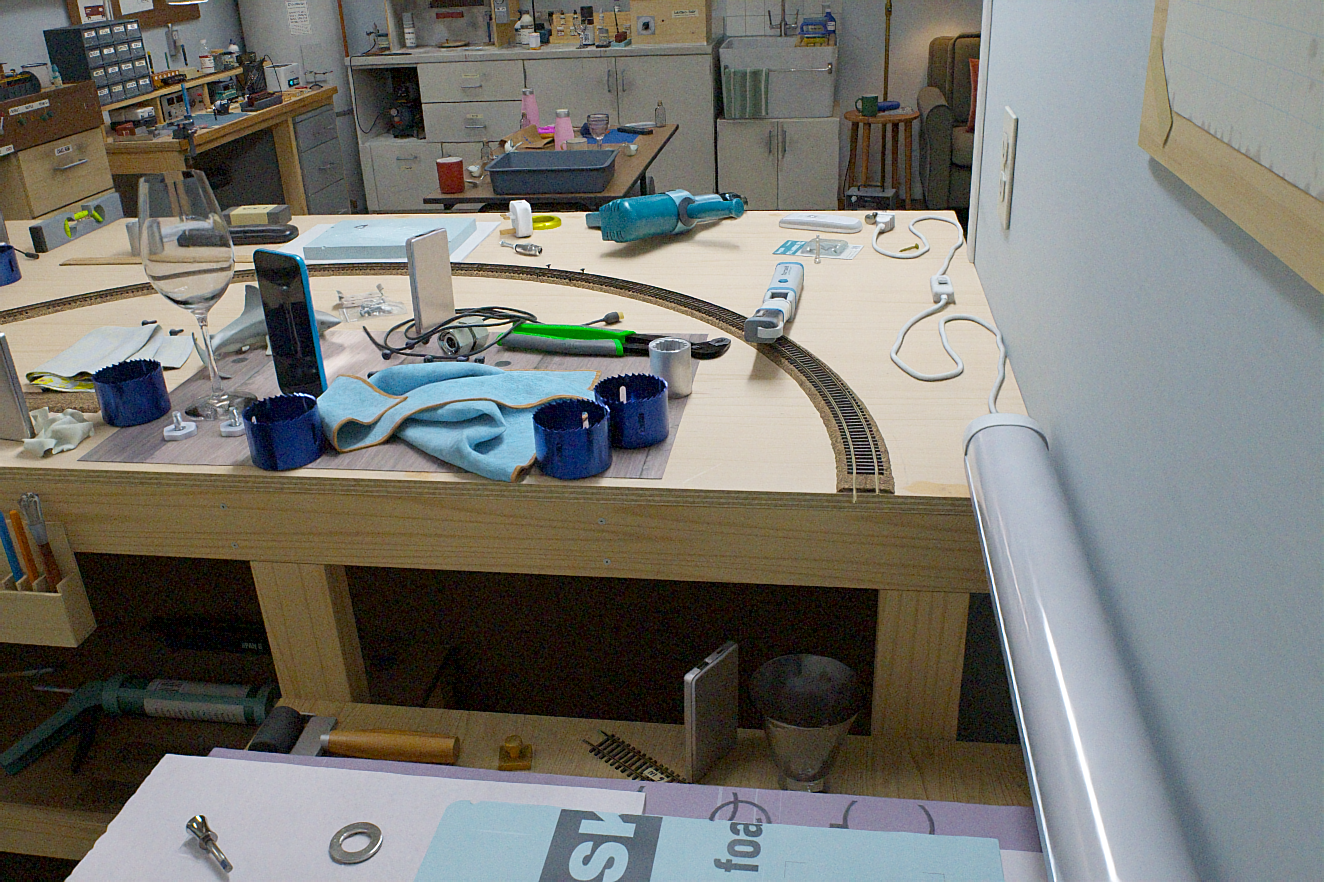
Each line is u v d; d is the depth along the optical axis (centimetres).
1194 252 54.0
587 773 94.5
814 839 72.7
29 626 102.2
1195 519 52.9
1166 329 58.4
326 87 555.5
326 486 94.4
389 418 100.0
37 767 136.1
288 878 75.3
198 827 77.9
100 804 129.4
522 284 141.6
